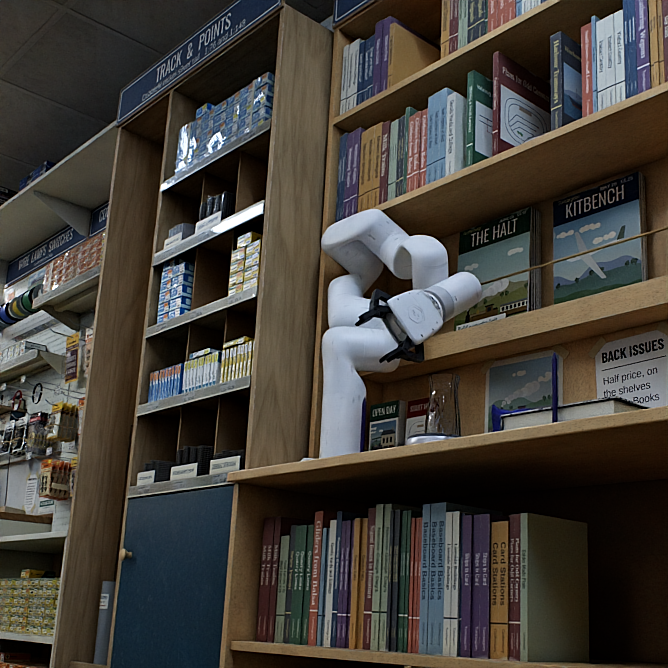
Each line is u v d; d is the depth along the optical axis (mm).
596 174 1942
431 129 2115
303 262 2283
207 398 2335
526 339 1937
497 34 1987
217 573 2082
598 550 1789
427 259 1879
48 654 3400
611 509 1786
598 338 1890
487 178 1980
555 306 1876
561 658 1503
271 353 2171
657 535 1704
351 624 1753
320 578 1853
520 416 1479
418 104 2265
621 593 1734
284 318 2214
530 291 2002
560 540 1551
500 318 2024
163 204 2677
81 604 2654
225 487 2129
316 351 2230
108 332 2849
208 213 2468
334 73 2417
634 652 1690
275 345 2182
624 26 1758
